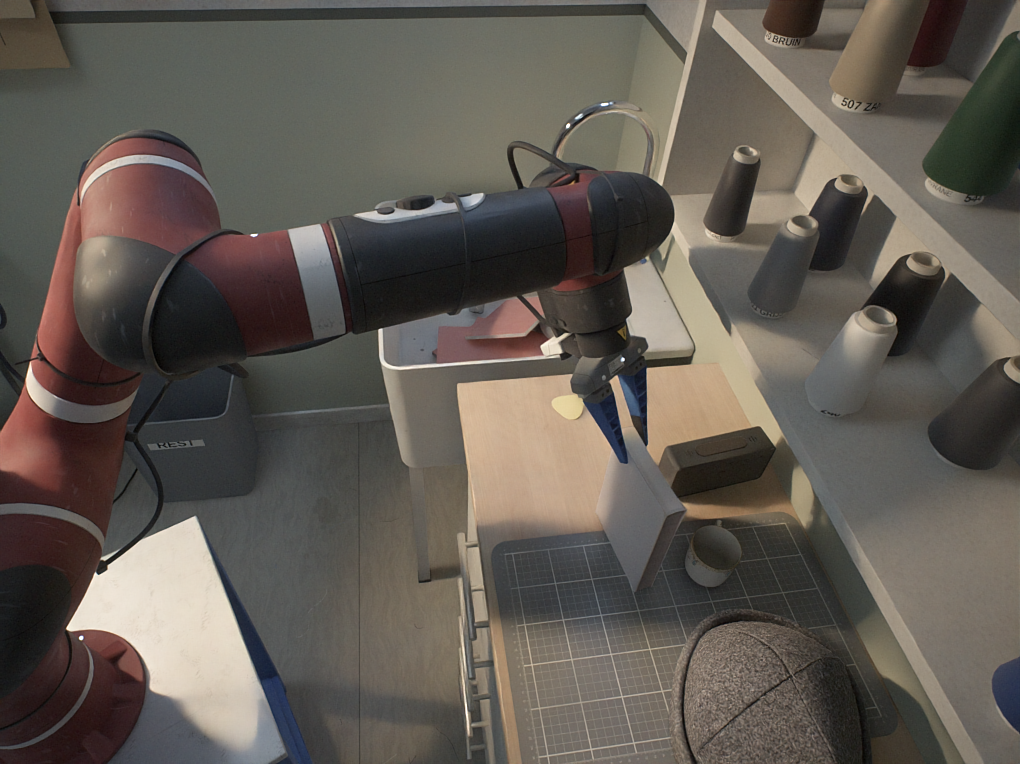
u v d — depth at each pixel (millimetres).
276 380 2057
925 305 641
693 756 736
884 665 827
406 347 1705
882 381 675
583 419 1105
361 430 2210
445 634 1753
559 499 997
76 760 851
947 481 592
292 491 2039
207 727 892
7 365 1802
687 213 875
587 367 768
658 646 847
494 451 1054
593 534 955
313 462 2116
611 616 872
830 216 738
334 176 1601
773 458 1048
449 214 528
